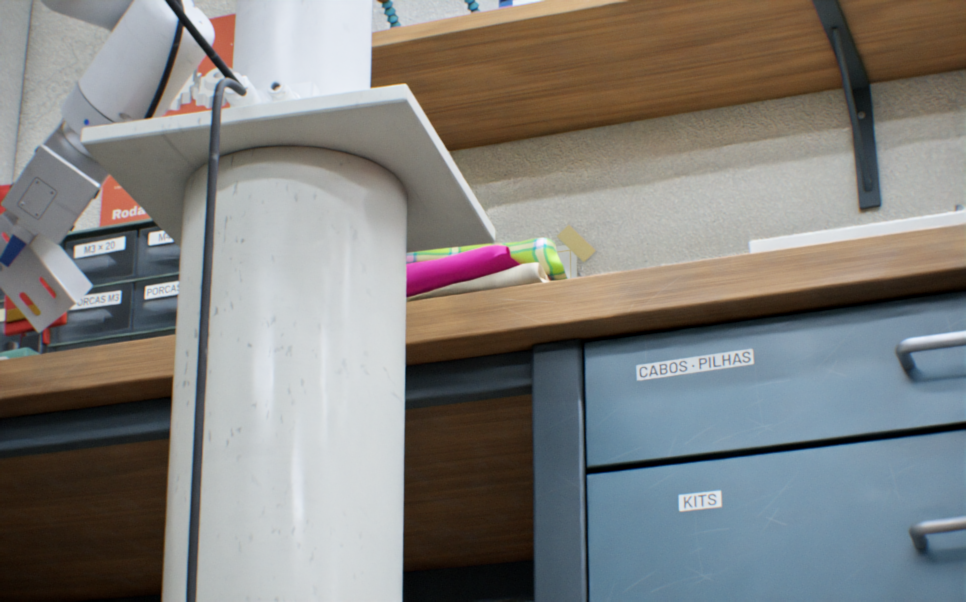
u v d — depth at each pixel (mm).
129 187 1374
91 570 2180
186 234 1343
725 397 1509
